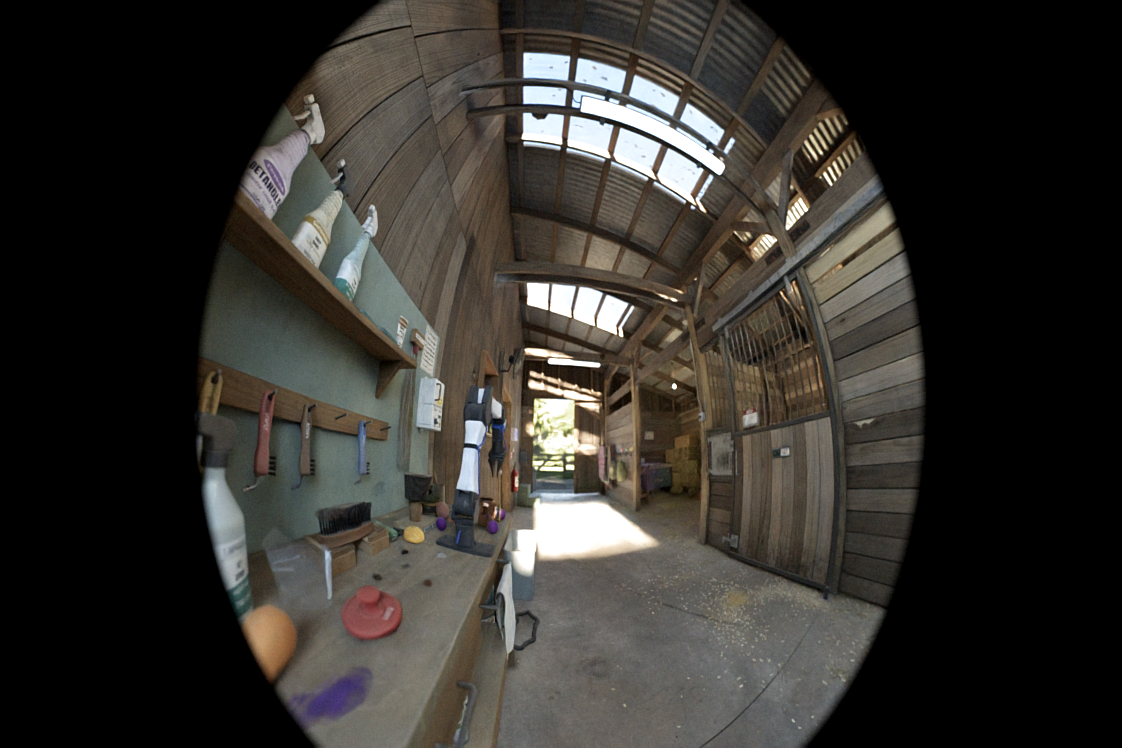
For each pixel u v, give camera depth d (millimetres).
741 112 601
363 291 433
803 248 658
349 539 258
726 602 967
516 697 571
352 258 288
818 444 705
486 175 1419
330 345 322
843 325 468
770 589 795
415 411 878
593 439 7260
